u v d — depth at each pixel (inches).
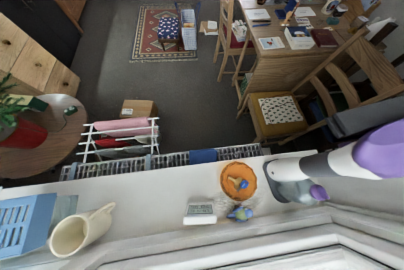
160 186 13.78
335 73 29.93
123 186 13.65
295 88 39.50
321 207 13.29
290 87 42.26
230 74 66.07
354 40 25.74
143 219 12.64
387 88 22.29
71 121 28.25
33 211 9.25
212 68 67.16
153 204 13.14
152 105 50.43
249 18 34.83
